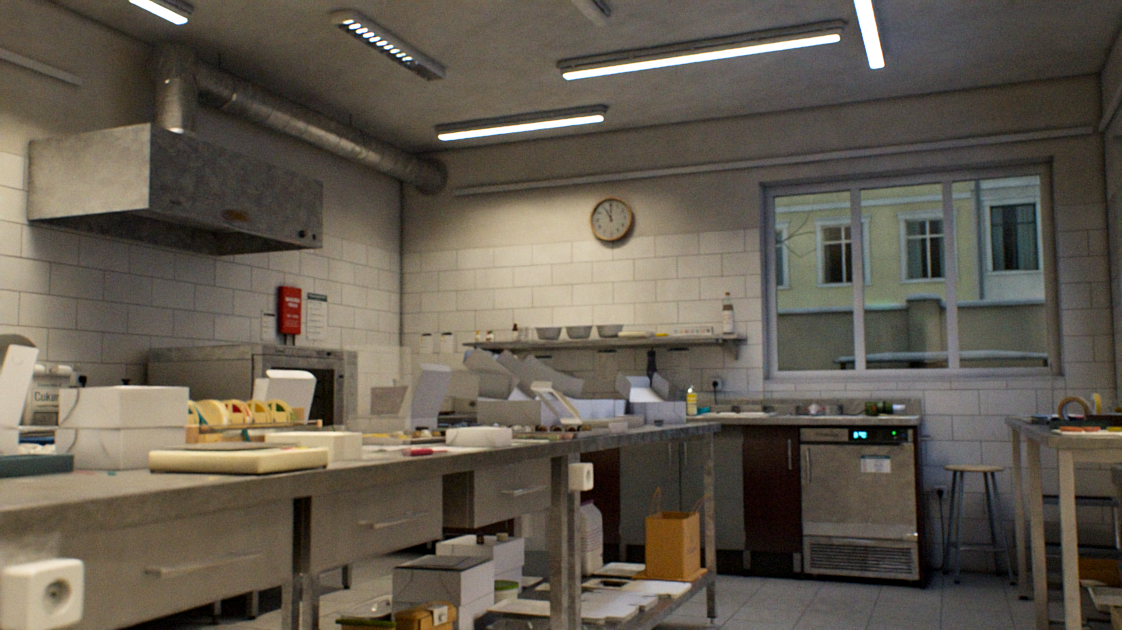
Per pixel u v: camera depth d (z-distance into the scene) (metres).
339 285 6.457
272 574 1.530
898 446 5.174
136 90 4.901
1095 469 5.402
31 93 4.339
